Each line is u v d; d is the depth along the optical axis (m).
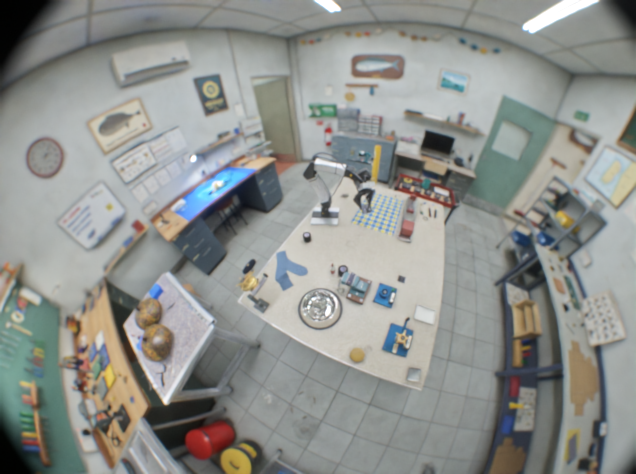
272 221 2.445
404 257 0.987
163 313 0.793
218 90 1.408
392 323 0.728
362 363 0.628
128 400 0.343
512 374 0.760
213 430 0.651
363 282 0.811
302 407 0.998
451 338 1.280
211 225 2.288
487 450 0.497
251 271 0.732
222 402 0.956
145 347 0.522
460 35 0.856
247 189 2.307
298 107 2.809
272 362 1.246
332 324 0.744
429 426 0.802
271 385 1.110
